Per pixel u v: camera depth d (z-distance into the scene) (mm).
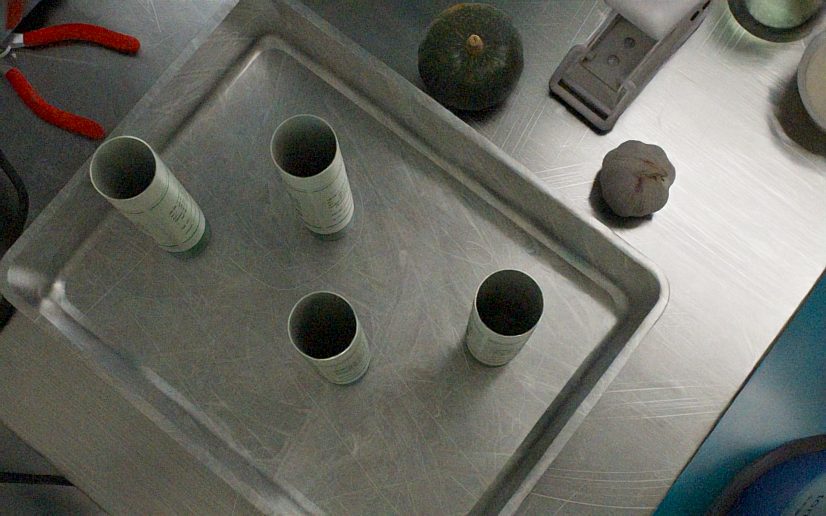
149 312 707
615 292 702
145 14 756
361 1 754
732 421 1427
